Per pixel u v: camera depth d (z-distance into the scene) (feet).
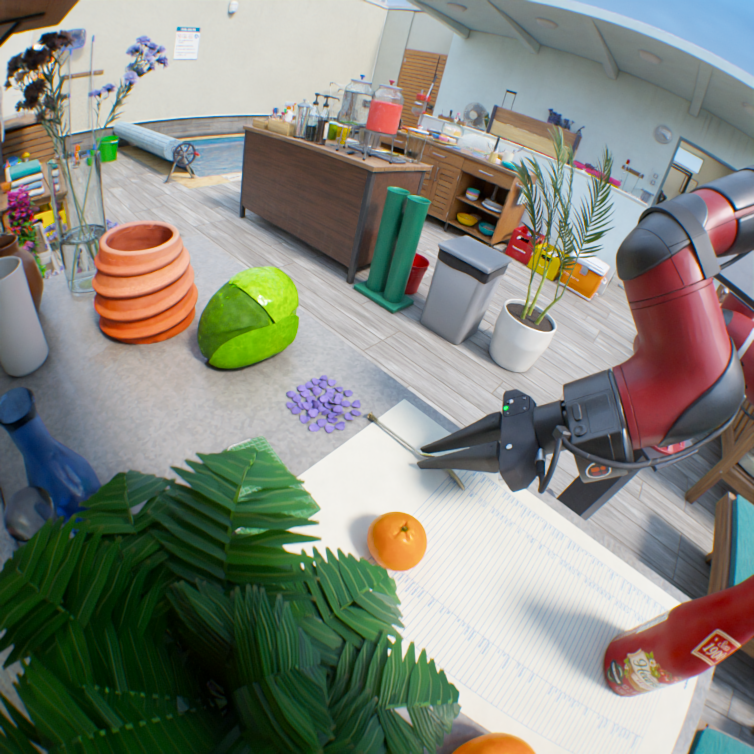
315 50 18.818
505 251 11.349
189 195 10.297
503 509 1.398
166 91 14.471
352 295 7.492
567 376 6.966
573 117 16.723
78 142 11.518
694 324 0.812
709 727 1.468
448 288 6.460
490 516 1.364
